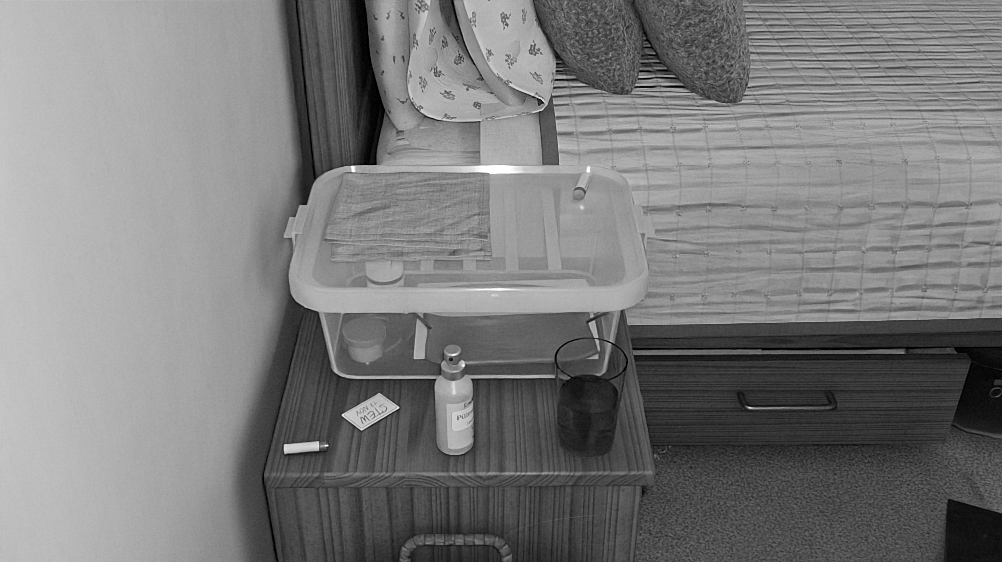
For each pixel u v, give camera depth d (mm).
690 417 1688
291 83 1378
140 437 774
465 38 1515
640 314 1503
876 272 1480
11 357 565
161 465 824
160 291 823
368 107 1611
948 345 1605
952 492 1679
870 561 1560
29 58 588
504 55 1475
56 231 624
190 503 903
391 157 1490
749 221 1447
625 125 1460
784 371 1639
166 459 836
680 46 1483
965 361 1633
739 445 1768
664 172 1421
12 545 565
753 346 1601
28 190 587
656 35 1510
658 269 1473
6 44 560
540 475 1056
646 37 1719
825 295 1493
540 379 1178
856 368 1638
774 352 1847
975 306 1505
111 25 717
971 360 1712
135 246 765
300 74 1445
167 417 839
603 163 1423
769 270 1476
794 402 1674
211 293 975
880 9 1840
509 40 1480
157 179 816
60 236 630
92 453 680
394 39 1490
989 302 1502
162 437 826
